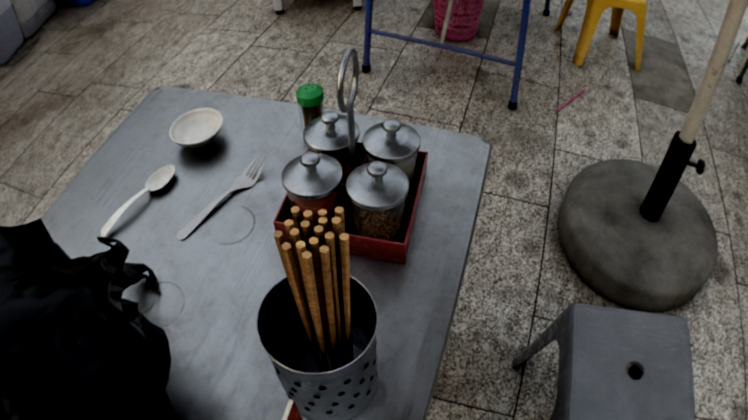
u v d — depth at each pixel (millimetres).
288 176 555
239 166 692
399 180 547
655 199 1093
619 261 1073
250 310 539
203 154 711
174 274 571
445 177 670
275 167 688
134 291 554
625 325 753
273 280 566
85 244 601
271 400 470
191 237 608
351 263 581
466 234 606
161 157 710
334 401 409
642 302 1064
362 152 674
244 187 660
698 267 1048
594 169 1274
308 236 324
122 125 769
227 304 544
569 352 732
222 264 581
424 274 569
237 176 679
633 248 1092
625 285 1056
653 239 1105
